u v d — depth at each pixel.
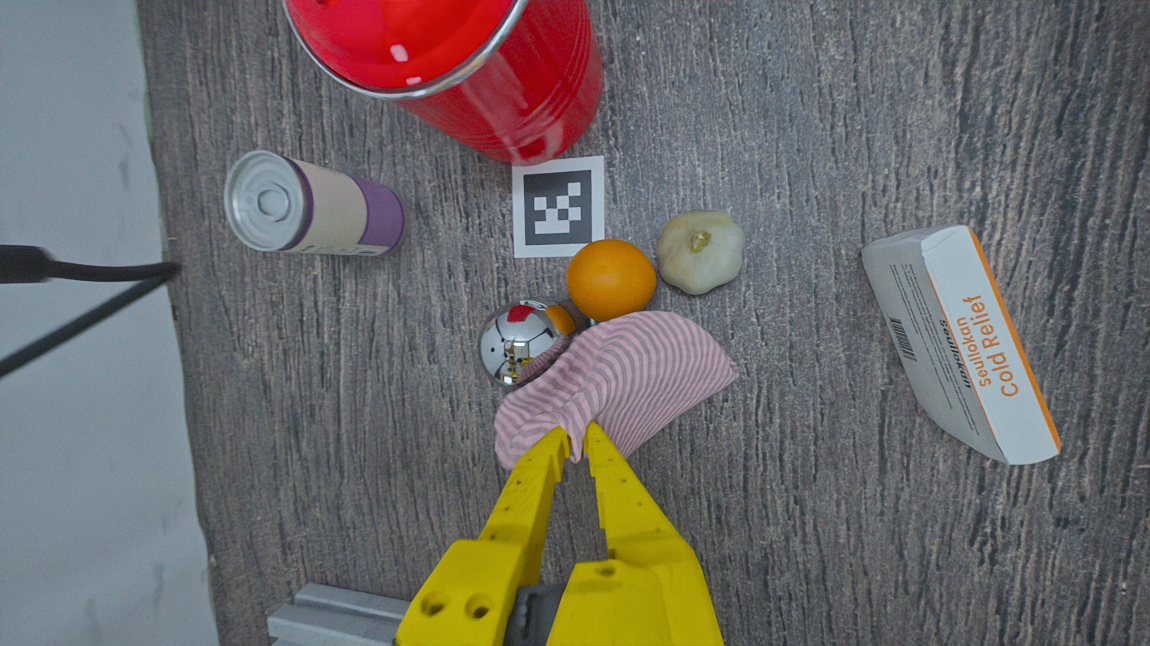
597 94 0.247
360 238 0.262
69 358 0.306
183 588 0.375
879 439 0.238
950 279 0.170
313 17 0.144
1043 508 0.222
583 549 0.292
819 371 0.242
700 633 0.084
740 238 0.222
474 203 0.286
